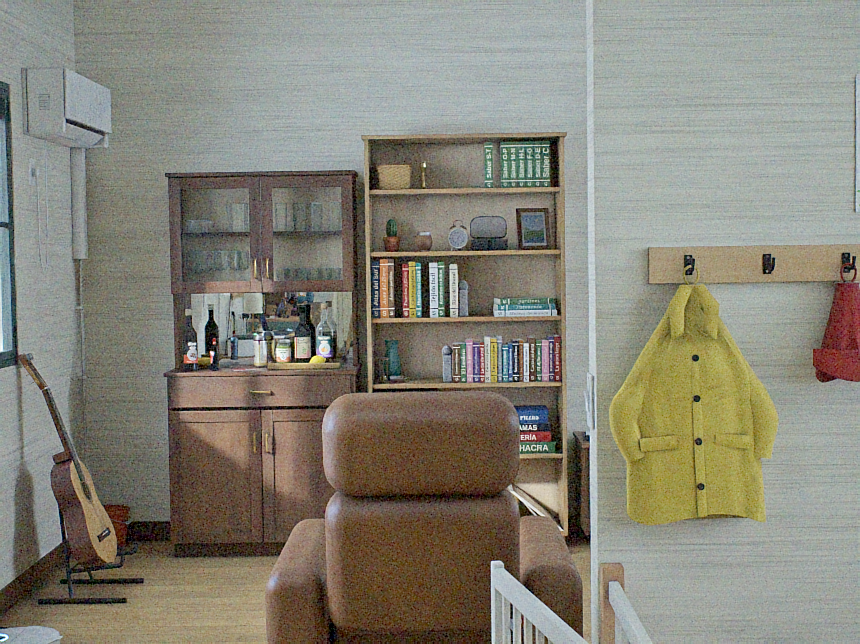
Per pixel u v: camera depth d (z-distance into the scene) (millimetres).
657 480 2862
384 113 6779
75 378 6705
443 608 3540
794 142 2902
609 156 2907
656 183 2909
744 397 2854
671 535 2950
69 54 6681
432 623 3553
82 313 6722
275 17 6758
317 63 6768
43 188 6203
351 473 3445
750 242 2914
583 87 6765
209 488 6450
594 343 2942
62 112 5896
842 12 2887
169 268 6828
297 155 6794
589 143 2981
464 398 3460
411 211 6777
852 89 2895
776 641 2960
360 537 3488
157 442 6876
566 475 6518
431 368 6818
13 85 5781
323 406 6450
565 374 6492
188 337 6463
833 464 2939
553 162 6759
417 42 6759
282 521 6456
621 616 2708
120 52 6772
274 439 6435
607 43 2894
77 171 6661
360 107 6779
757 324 2924
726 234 2914
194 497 6453
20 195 5857
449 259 6788
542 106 6772
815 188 2907
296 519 6455
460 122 6779
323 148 6791
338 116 6782
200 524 6460
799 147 2903
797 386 2930
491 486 3464
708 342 2858
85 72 6779
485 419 3418
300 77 6773
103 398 6866
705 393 2846
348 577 3519
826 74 2894
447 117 6778
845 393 2930
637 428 2861
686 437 2852
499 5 6747
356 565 3509
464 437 3418
